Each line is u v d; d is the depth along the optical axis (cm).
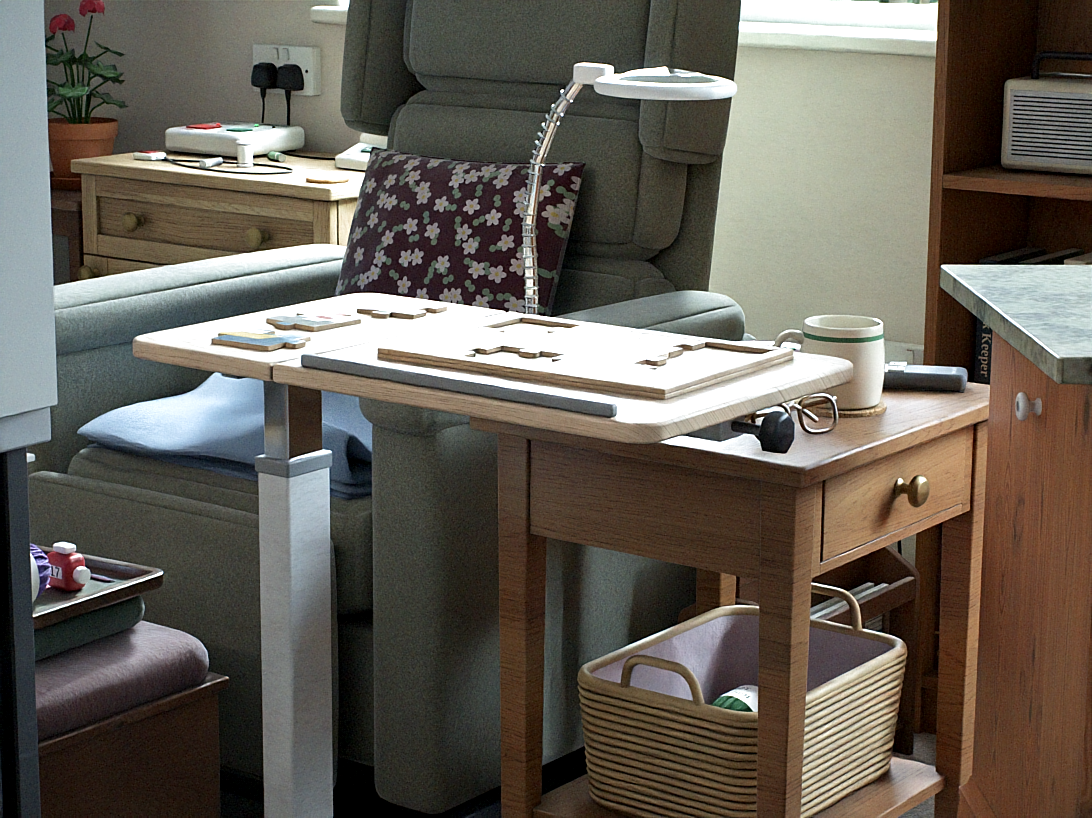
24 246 136.8
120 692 258.3
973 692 279.8
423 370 220.2
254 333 234.6
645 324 305.6
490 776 290.8
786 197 378.8
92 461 311.0
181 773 268.1
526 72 337.7
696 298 318.8
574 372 215.1
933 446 263.4
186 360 229.3
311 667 251.2
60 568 265.5
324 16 425.2
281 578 247.4
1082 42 341.5
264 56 436.6
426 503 276.5
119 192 412.5
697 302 316.9
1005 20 336.8
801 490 240.7
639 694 261.2
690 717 258.0
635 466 251.7
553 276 326.2
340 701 293.8
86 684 255.3
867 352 257.7
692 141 324.5
